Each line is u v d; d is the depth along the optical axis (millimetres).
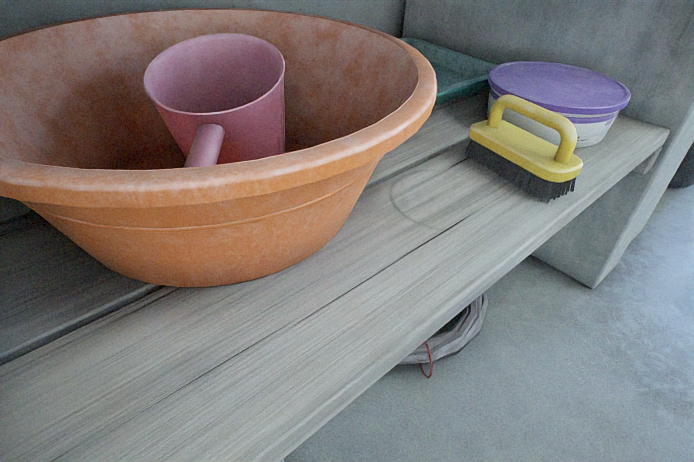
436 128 606
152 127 515
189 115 380
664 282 847
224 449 253
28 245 386
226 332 319
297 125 540
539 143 491
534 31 718
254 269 344
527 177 477
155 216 261
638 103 648
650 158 637
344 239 408
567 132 439
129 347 306
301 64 520
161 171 226
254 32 523
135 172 224
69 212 268
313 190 291
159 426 263
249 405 275
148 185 217
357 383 295
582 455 580
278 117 436
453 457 571
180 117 387
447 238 414
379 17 886
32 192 219
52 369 290
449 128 607
